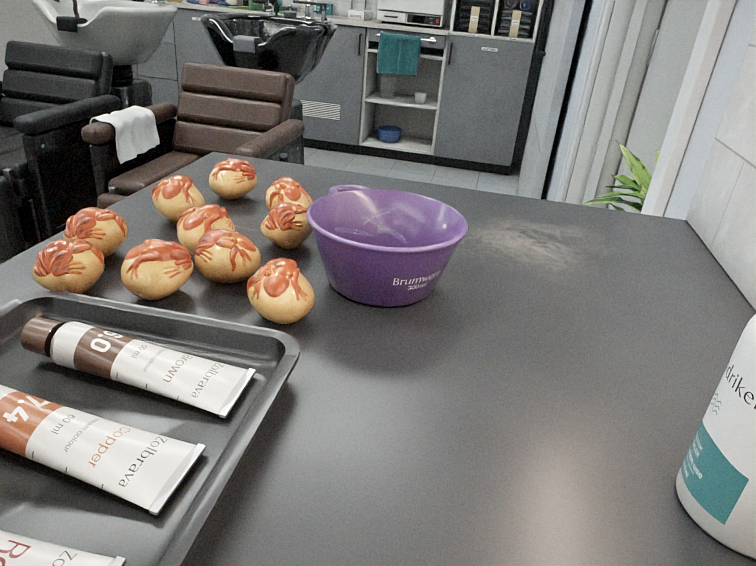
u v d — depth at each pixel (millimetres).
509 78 3708
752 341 251
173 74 4180
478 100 3809
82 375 343
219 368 345
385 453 312
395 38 3676
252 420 295
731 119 614
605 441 335
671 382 393
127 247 508
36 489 268
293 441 314
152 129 2195
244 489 283
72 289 405
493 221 640
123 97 2737
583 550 267
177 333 375
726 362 421
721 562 267
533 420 346
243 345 369
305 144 4273
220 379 337
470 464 310
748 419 252
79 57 2369
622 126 1607
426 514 278
